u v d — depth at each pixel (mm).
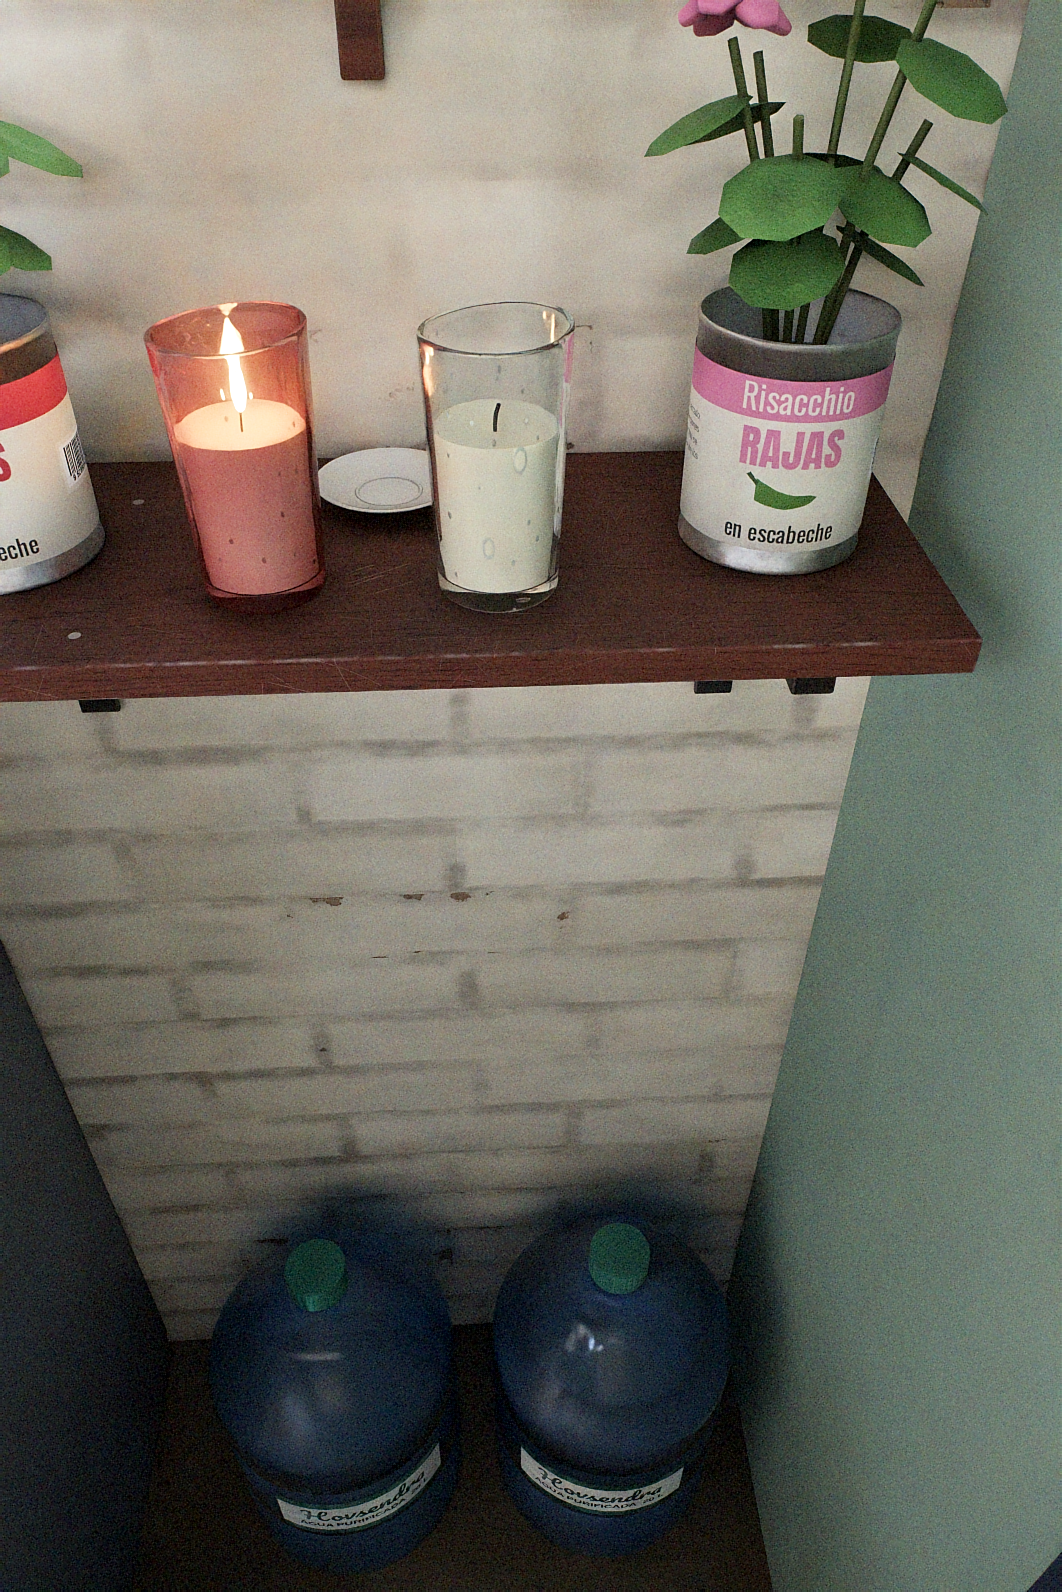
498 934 1107
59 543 646
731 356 602
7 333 652
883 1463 973
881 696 914
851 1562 1071
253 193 689
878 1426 982
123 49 638
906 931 878
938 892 815
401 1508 1301
